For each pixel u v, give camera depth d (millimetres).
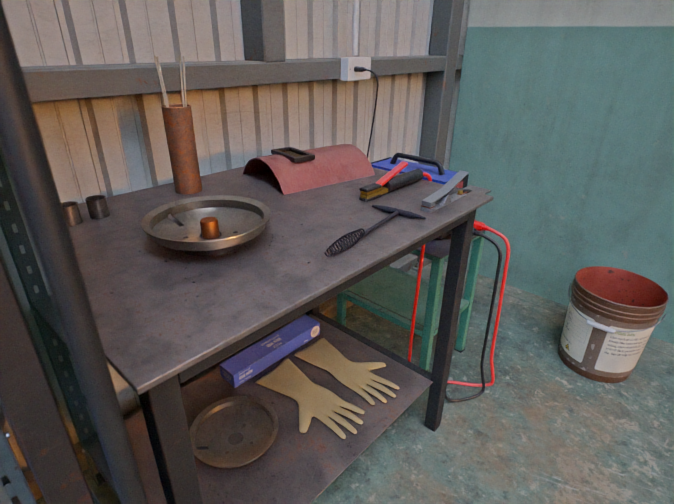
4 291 382
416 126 2117
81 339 364
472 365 1703
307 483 1026
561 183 1933
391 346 1800
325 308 1938
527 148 1982
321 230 864
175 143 991
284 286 668
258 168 1222
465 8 2011
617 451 1355
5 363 401
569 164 1886
